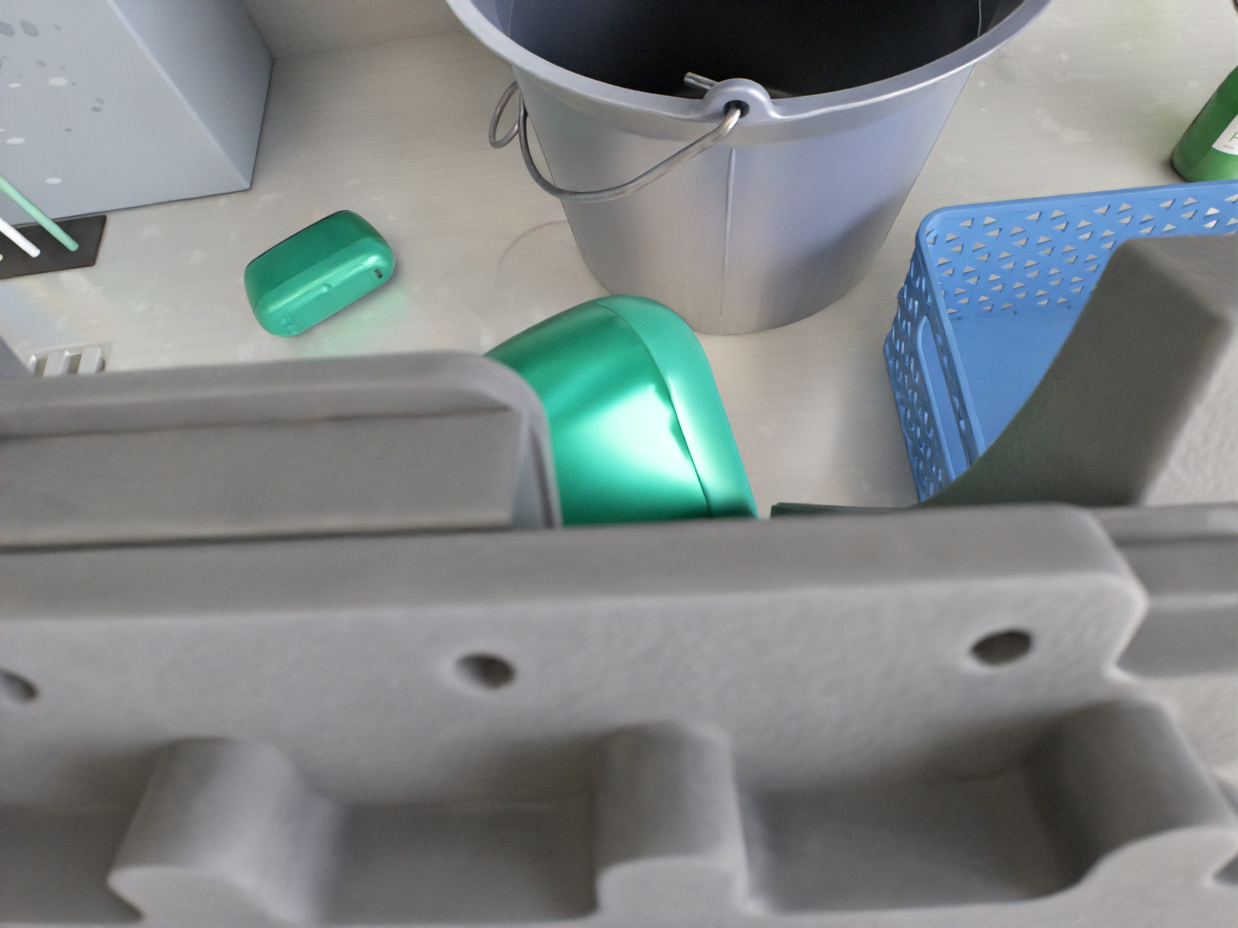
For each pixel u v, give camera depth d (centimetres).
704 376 15.1
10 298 59.9
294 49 66.9
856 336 50.8
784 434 48.6
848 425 48.4
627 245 44.7
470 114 62.3
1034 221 41.5
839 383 49.6
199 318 57.0
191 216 61.1
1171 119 55.2
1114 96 56.6
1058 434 5.6
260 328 56.0
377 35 66.3
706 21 55.1
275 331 52.9
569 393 13.7
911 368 44.6
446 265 56.5
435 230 57.9
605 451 13.9
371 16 64.6
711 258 42.7
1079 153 54.8
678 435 14.6
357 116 63.6
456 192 59.1
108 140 55.4
